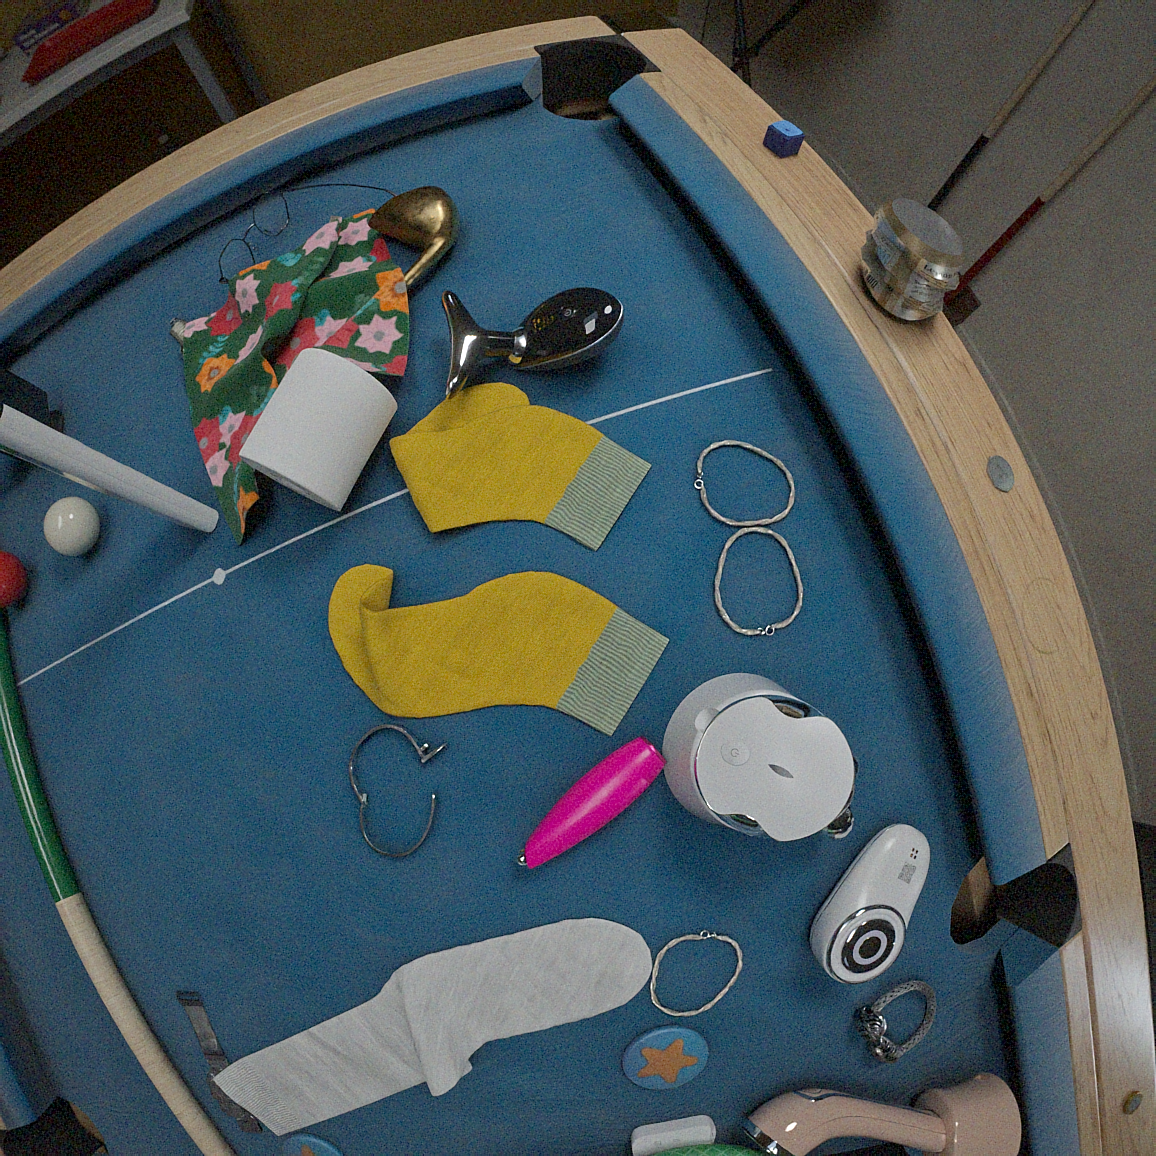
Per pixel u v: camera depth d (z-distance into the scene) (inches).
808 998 9.96
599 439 12.14
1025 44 20.26
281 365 12.59
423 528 11.87
